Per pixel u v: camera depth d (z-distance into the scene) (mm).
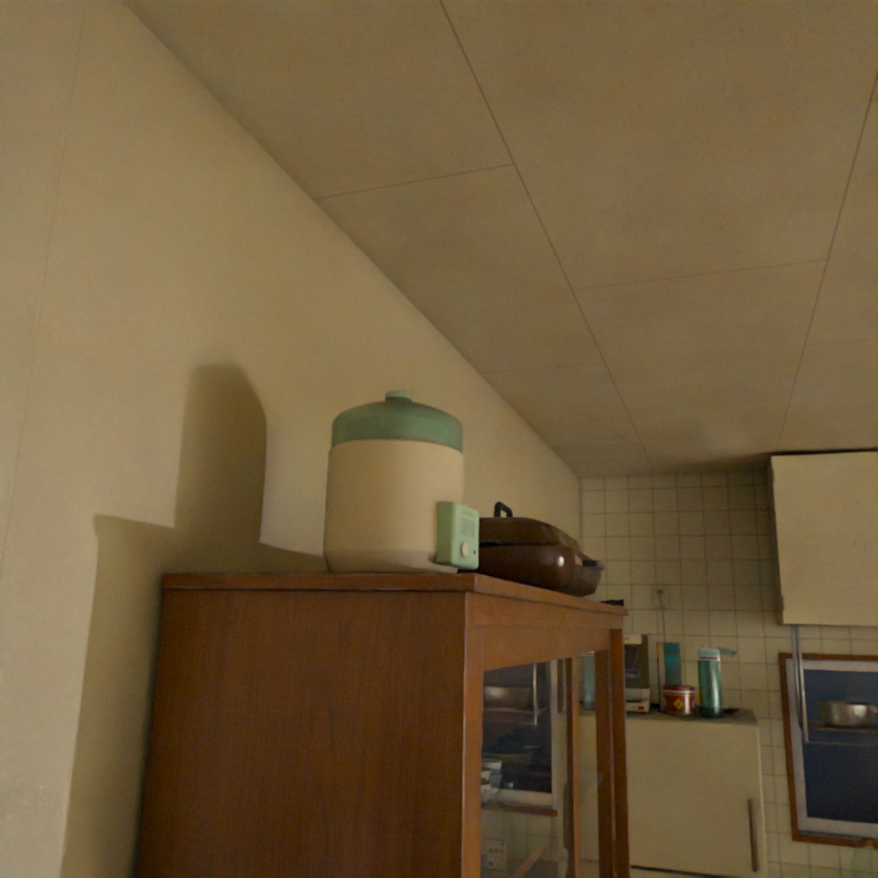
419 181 1181
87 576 759
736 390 2166
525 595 896
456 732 707
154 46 897
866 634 2949
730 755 2410
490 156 1114
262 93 992
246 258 1052
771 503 2967
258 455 1053
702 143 1073
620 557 3312
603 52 908
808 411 2354
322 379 1238
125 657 800
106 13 826
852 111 1001
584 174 1153
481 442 2057
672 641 3171
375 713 736
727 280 1490
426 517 863
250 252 1062
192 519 914
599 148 1090
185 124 943
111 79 827
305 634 778
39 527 708
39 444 713
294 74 957
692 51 903
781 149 1083
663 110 1007
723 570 3166
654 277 1484
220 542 963
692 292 1546
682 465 3163
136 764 807
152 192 879
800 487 2804
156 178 887
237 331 1022
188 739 795
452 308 1651
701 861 2374
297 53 921
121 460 810
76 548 748
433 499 873
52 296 737
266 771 759
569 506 3207
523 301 1607
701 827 2394
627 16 854
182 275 922
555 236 1337
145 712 823
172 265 905
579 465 3210
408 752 717
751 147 1080
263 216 1099
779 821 2910
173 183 915
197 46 914
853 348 1828
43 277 728
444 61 929
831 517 2749
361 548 851
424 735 716
